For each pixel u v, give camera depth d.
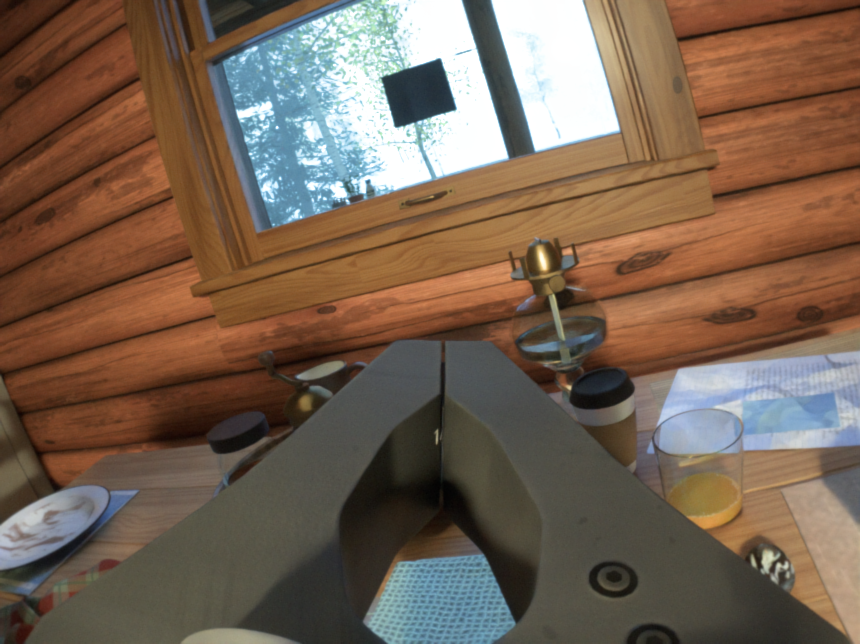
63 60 1.293
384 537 0.089
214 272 1.310
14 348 1.614
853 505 0.405
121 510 0.836
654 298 1.134
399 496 0.093
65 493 0.891
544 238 1.117
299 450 0.082
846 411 0.534
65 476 1.739
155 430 1.544
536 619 0.054
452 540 0.574
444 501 0.105
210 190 1.271
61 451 1.742
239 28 1.194
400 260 1.198
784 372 0.661
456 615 0.439
